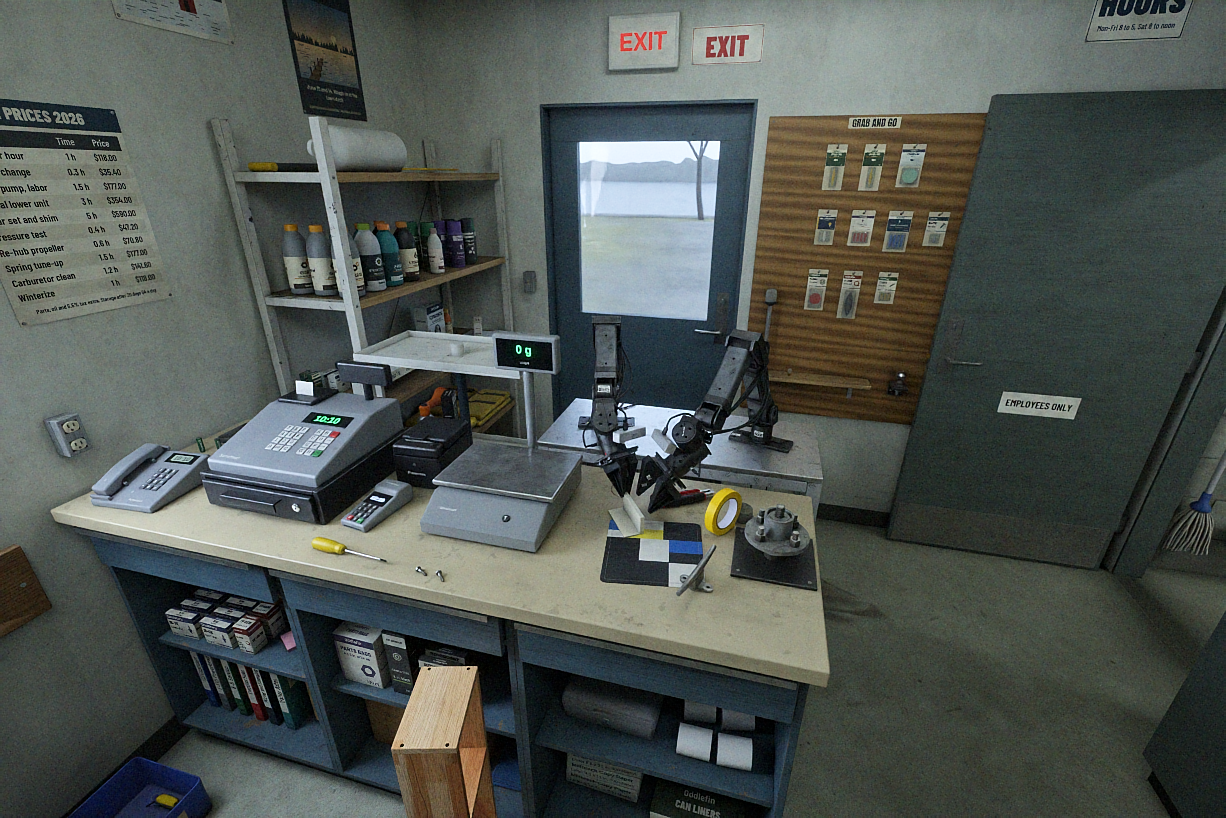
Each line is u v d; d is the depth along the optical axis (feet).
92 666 5.145
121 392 5.128
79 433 4.713
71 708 5.016
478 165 9.154
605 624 3.498
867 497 9.631
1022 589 8.336
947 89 7.169
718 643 3.361
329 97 7.079
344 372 5.143
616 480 4.616
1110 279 7.191
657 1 7.621
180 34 5.282
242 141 6.010
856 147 7.637
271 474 4.470
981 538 8.989
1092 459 8.092
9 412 4.368
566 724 4.682
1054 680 6.836
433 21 8.473
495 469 4.619
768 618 3.553
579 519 4.556
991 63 6.955
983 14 6.796
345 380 5.177
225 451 4.667
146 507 4.576
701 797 4.841
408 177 6.698
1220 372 7.271
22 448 4.471
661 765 4.362
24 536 4.547
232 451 4.660
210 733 5.796
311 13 6.675
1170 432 7.802
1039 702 6.549
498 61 8.452
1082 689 6.718
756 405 5.333
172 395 5.583
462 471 4.585
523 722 4.349
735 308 8.964
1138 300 7.200
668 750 4.476
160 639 5.508
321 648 4.901
